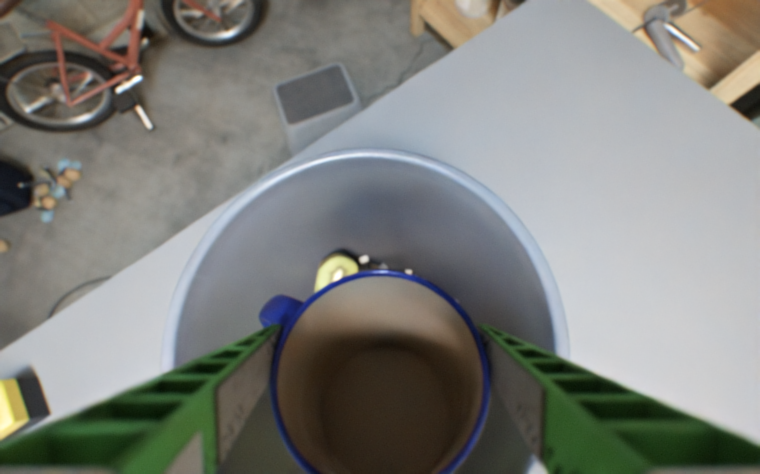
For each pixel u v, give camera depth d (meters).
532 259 0.261
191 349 0.278
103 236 1.392
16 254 1.398
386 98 0.639
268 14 1.682
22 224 1.437
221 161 1.455
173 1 1.314
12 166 1.398
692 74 0.822
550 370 0.102
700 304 0.495
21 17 1.333
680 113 0.586
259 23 1.669
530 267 0.266
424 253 0.450
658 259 0.518
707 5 0.878
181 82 1.597
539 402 0.087
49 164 1.517
